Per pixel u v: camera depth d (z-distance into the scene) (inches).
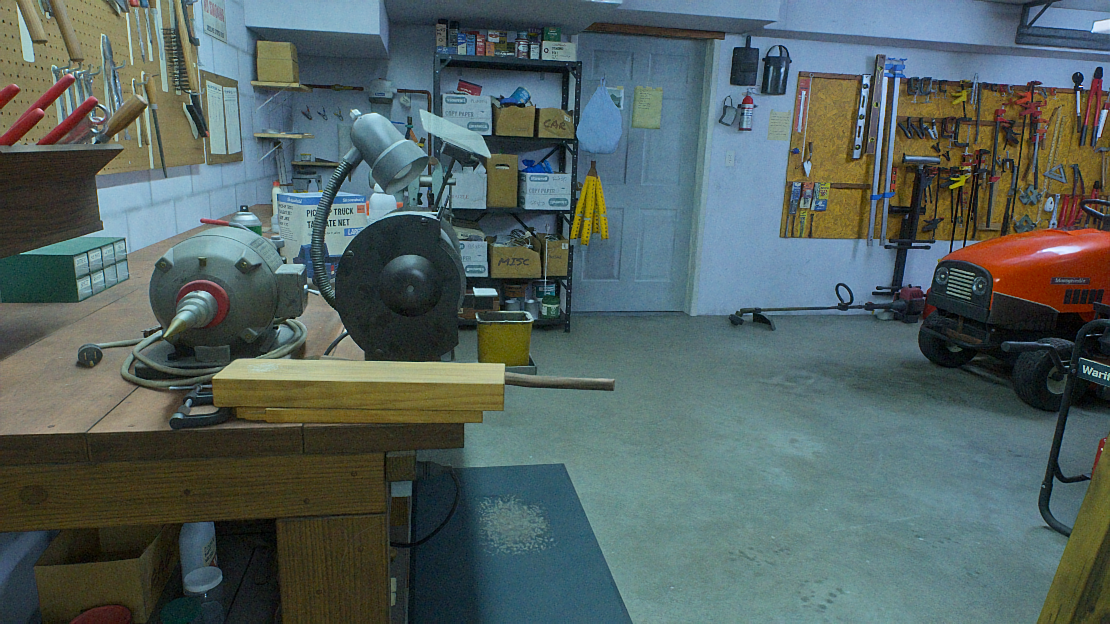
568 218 198.39
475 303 43.04
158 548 61.83
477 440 118.07
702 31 192.00
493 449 114.86
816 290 218.59
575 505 97.34
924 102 207.08
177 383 37.56
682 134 202.99
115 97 72.18
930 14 189.42
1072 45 196.65
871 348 184.32
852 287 220.58
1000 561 88.37
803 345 184.62
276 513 34.92
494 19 167.88
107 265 61.20
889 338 195.24
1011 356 151.17
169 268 38.34
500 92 187.42
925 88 208.14
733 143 202.28
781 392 147.69
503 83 186.99
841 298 210.65
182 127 95.02
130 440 32.74
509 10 155.67
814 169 208.17
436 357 41.84
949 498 104.32
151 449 33.01
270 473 34.36
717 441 121.52
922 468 114.07
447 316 41.35
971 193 217.45
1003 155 218.17
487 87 186.52
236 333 39.90
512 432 121.89
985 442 125.63
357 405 34.35
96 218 49.20
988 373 166.60
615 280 210.23
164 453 33.17
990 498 104.81
